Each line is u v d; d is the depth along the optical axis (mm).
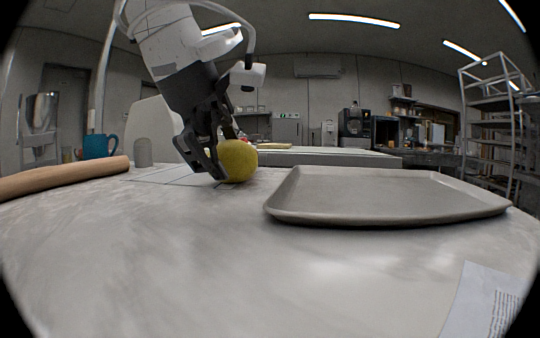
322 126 2602
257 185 293
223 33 133
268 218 170
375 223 129
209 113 208
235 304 68
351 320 54
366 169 358
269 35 2254
